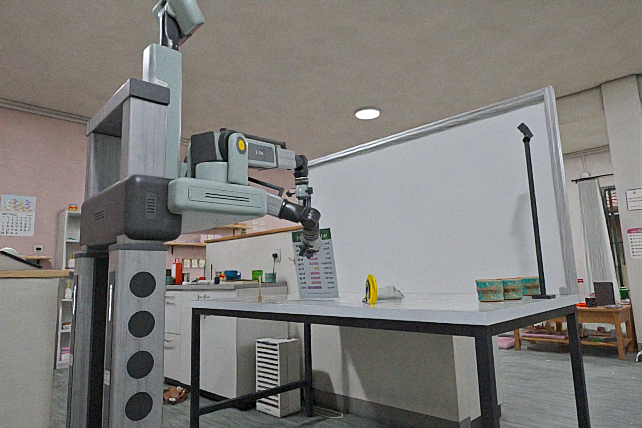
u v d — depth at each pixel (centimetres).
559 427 222.8
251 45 350.3
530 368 357.6
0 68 373.2
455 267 197.9
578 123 565.4
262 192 123.2
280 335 297.7
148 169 110.8
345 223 250.2
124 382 99.0
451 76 417.5
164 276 108.8
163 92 115.7
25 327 175.3
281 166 160.0
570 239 162.6
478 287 138.6
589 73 420.1
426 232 210.6
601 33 348.5
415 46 360.0
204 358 297.7
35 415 173.8
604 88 441.4
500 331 111.1
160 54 135.1
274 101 463.6
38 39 331.0
